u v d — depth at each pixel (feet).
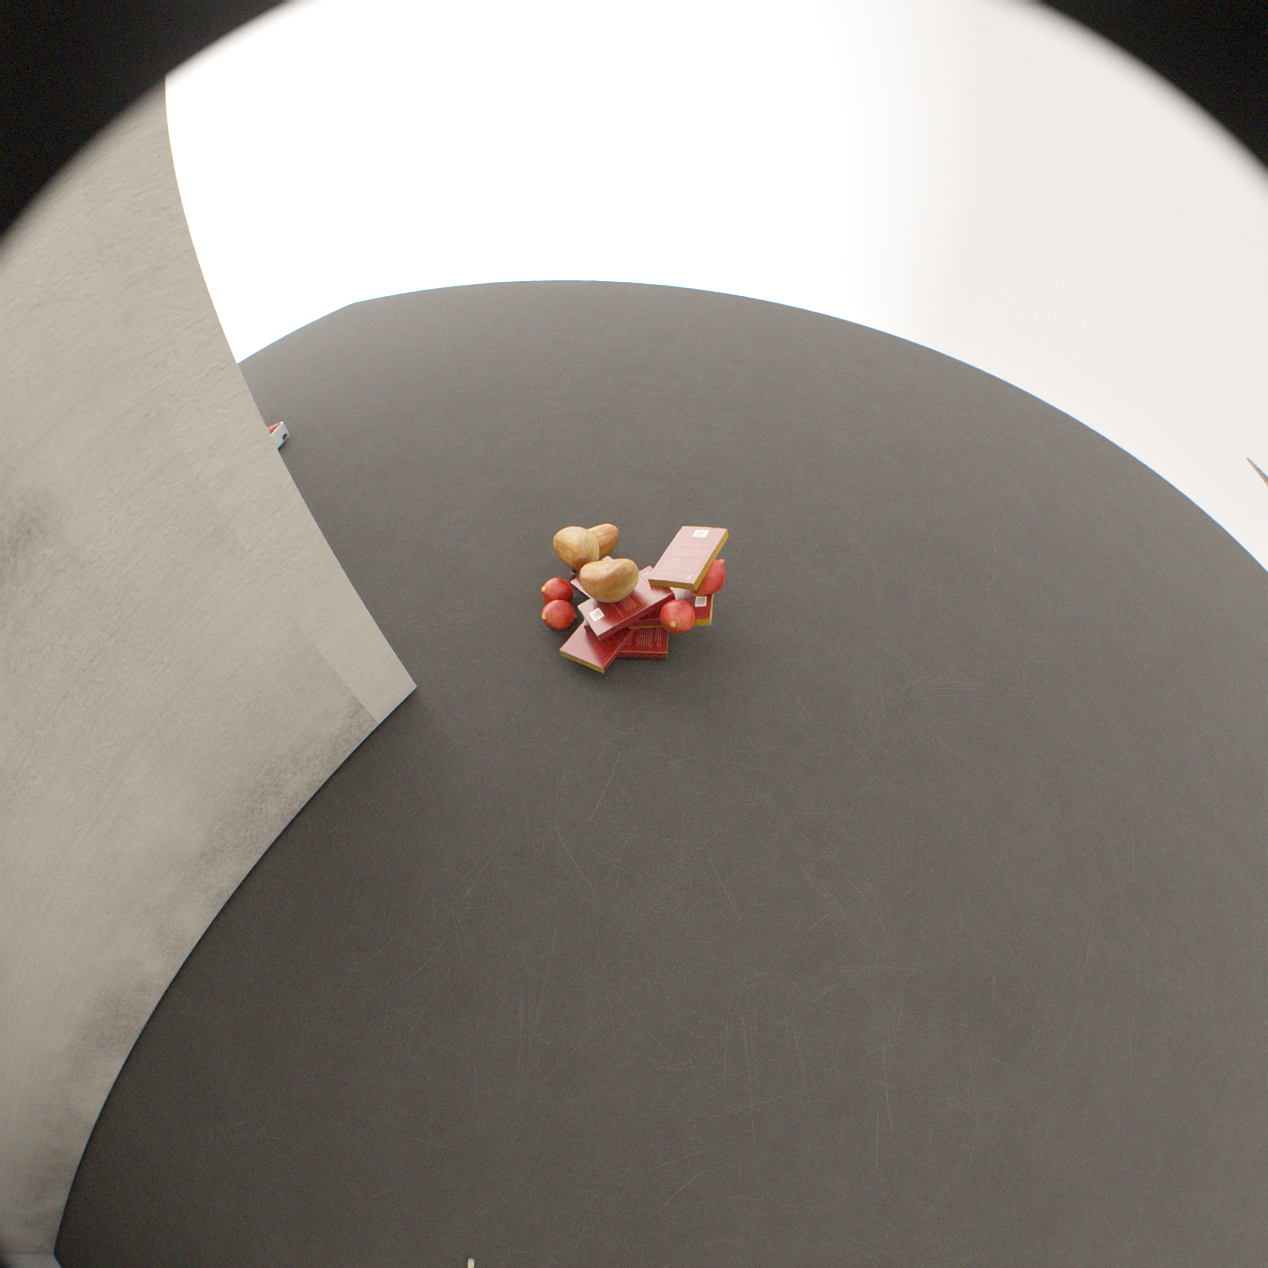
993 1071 2.168
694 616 3.198
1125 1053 2.060
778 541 4.212
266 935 2.556
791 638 3.651
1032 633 3.760
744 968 2.560
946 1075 2.194
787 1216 1.870
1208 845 2.705
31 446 0.542
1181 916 2.457
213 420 1.280
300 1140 1.935
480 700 3.405
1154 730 3.272
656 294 9.697
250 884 2.715
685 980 2.534
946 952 2.543
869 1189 1.910
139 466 1.086
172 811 2.002
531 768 3.148
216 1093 1.974
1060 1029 2.230
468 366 7.039
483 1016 2.421
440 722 3.322
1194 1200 1.226
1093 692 3.458
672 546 3.364
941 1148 1.981
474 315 9.539
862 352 7.434
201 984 2.332
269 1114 1.982
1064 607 3.963
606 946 2.625
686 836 2.929
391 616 3.847
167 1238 1.188
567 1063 2.314
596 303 9.237
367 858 2.844
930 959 2.531
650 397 5.823
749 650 3.593
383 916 2.671
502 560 4.127
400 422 5.934
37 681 1.009
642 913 2.714
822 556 4.124
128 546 1.227
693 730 3.272
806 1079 2.253
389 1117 2.093
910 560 4.148
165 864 2.046
